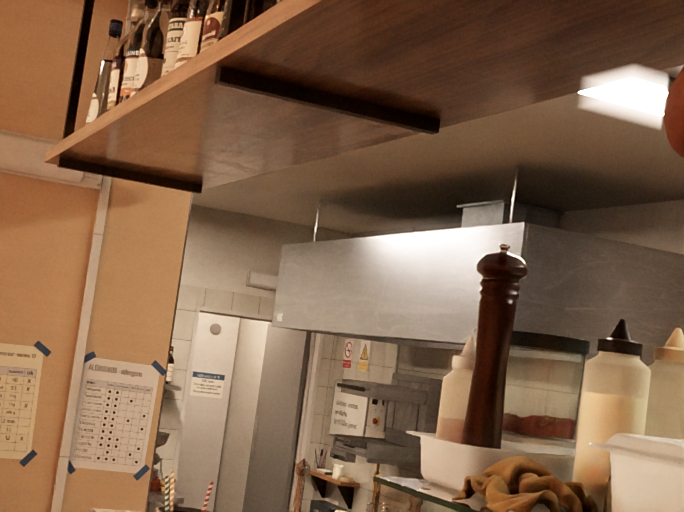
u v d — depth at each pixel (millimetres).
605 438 1396
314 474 7636
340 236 8025
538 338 1510
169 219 3076
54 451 2925
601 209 5450
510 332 1466
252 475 8681
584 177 4719
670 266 4655
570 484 1342
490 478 1315
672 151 4002
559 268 4412
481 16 1191
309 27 1316
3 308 2880
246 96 1728
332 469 7723
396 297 5221
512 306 1465
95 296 2983
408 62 1411
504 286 1459
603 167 4454
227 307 7642
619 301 4535
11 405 2881
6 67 2900
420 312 4988
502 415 1459
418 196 5862
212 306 7596
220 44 1530
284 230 7839
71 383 2934
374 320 5391
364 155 4885
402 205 6274
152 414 3039
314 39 1363
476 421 1448
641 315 4582
